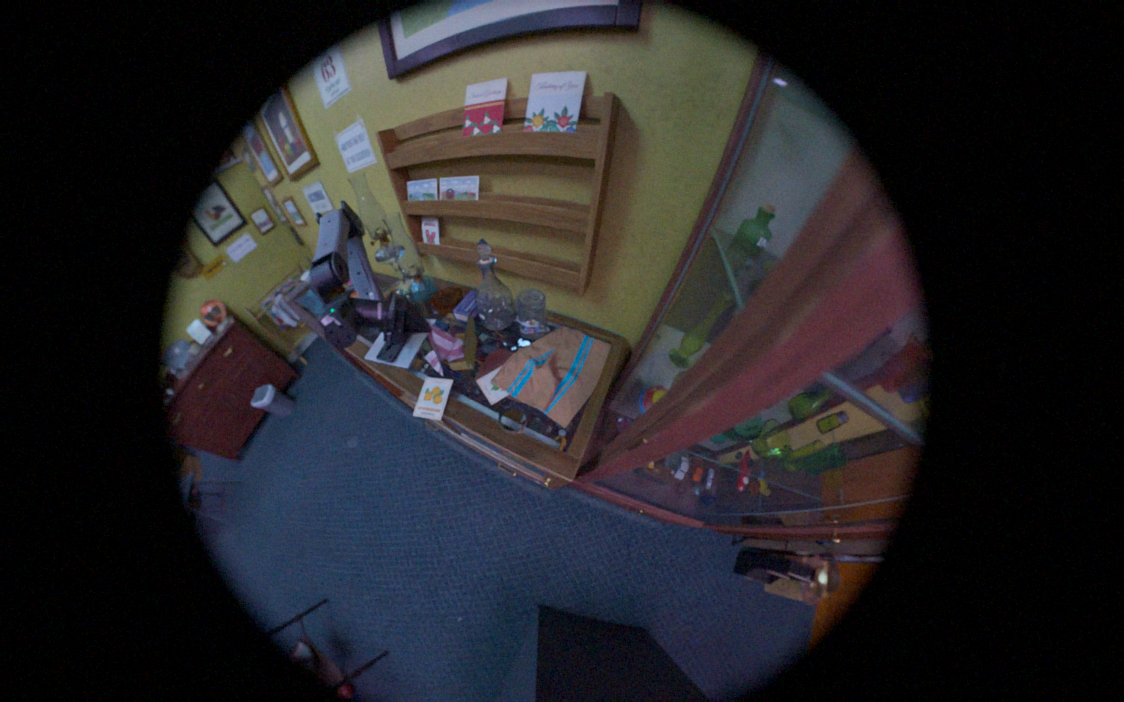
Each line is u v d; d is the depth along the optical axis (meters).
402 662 0.564
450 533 1.056
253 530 0.765
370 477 1.188
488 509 1.152
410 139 0.378
